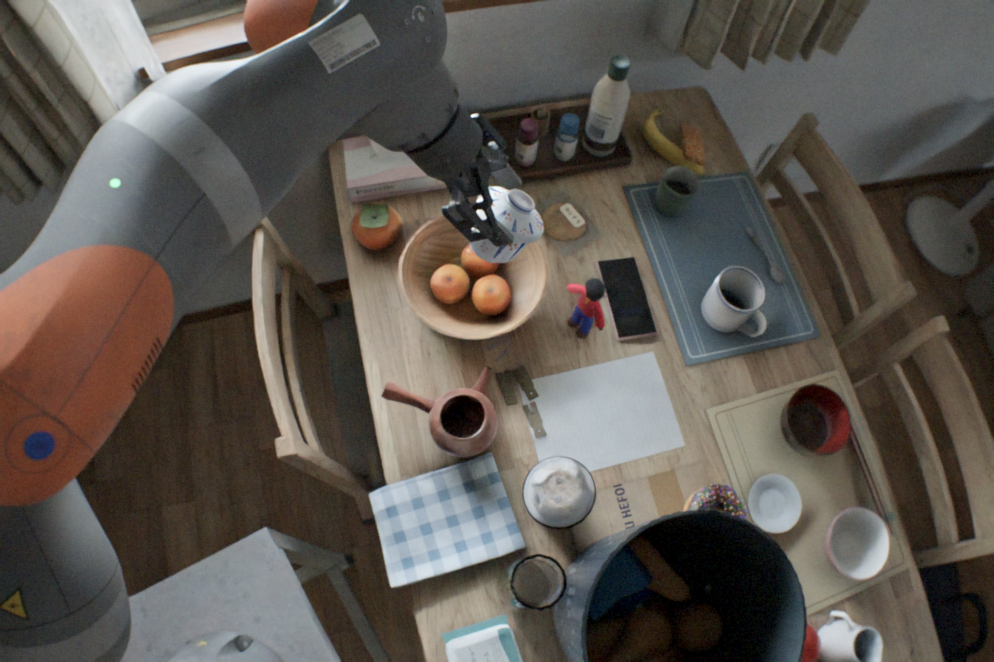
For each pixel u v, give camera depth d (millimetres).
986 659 1442
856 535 909
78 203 345
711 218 1158
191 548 1605
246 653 824
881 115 1651
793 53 1165
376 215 1085
